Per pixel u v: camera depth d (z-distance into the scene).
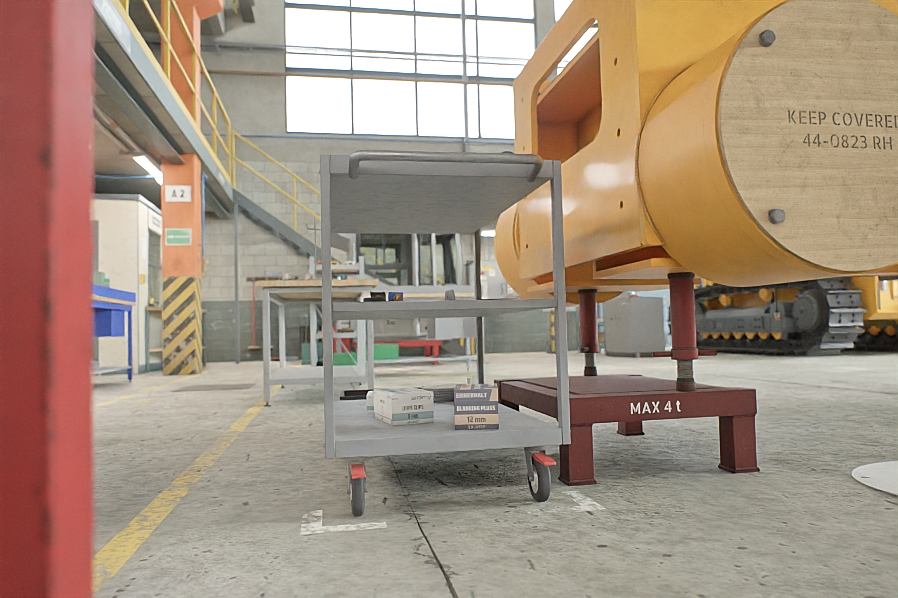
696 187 1.553
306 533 1.522
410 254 8.918
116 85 5.600
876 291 8.104
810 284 8.541
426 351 9.990
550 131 3.030
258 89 12.347
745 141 1.441
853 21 1.511
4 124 0.374
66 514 0.388
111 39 5.037
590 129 2.897
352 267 6.072
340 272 6.615
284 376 4.567
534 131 2.782
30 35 0.379
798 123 1.469
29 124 0.376
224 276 12.059
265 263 12.209
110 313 6.620
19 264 0.372
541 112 2.888
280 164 11.380
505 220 3.198
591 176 2.155
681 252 1.779
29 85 0.378
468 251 12.956
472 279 12.716
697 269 1.808
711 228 1.584
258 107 12.330
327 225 1.647
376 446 1.642
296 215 12.361
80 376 0.415
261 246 12.211
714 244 1.625
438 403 2.418
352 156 1.596
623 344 9.780
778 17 1.473
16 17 0.378
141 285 8.960
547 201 2.587
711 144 1.460
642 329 9.585
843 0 1.509
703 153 1.493
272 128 12.359
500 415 2.033
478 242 2.721
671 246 1.795
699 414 2.004
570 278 2.577
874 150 1.504
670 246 1.800
